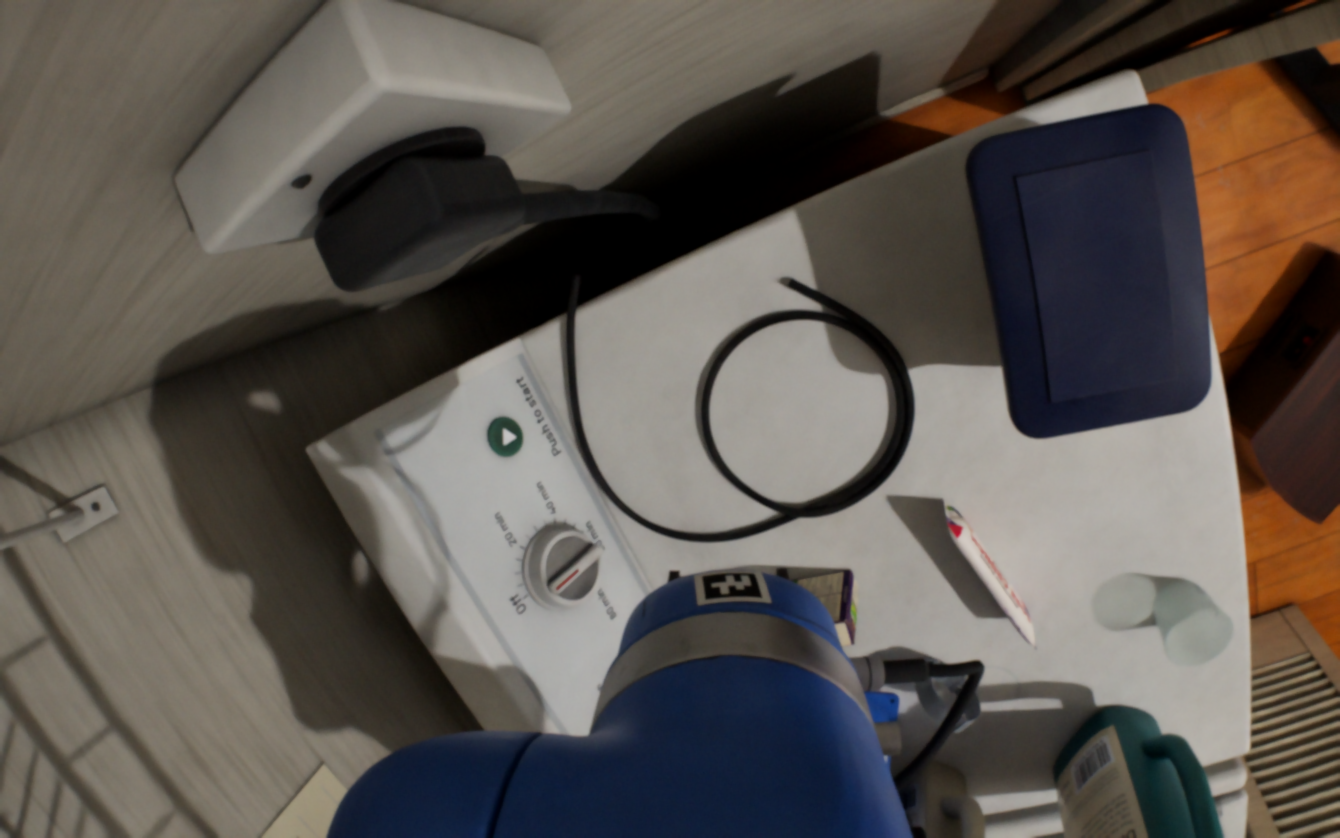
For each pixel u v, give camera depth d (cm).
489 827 9.7
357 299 59.9
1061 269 32.6
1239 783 50.5
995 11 56.0
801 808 9.8
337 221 20.0
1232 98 96.7
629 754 11.5
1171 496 44.2
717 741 11.5
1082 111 37.4
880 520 52.4
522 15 21.7
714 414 53.5
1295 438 97.2
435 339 78.6
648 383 54.2
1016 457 47.2
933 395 47.6
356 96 15.3
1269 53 35.9
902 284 45.4
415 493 46.3
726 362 51.6
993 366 45.4
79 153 14.0
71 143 13.4
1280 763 93.9
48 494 34.8
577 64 29.4
